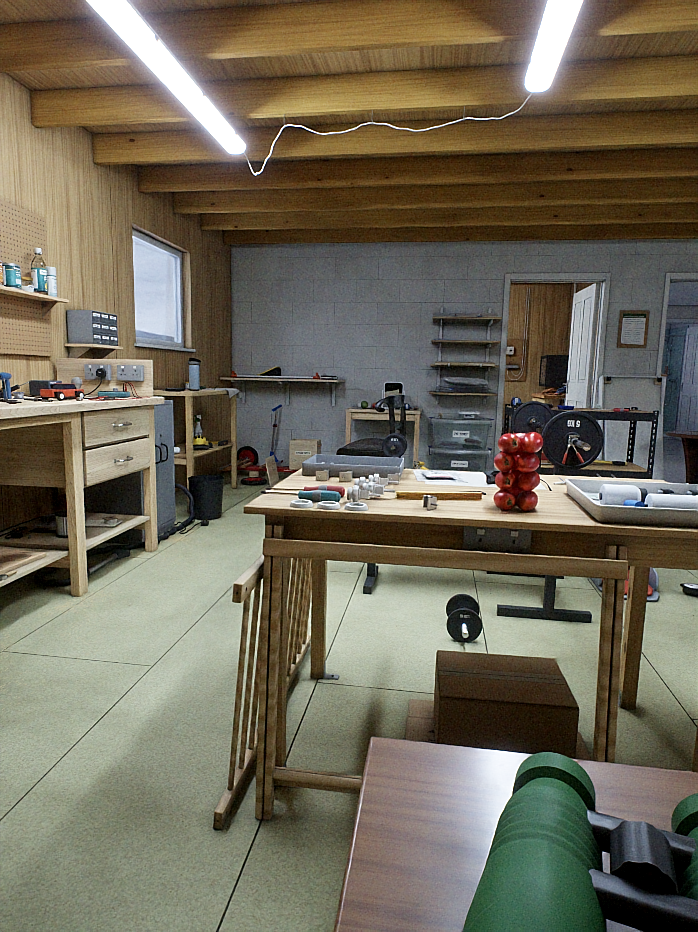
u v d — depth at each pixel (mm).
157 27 2551
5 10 2550
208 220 5626
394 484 1749
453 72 2945
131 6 2189
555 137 3458
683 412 10984
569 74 2869
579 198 4572
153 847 1359
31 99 3287
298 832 1412
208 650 2328
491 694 1634
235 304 6555
